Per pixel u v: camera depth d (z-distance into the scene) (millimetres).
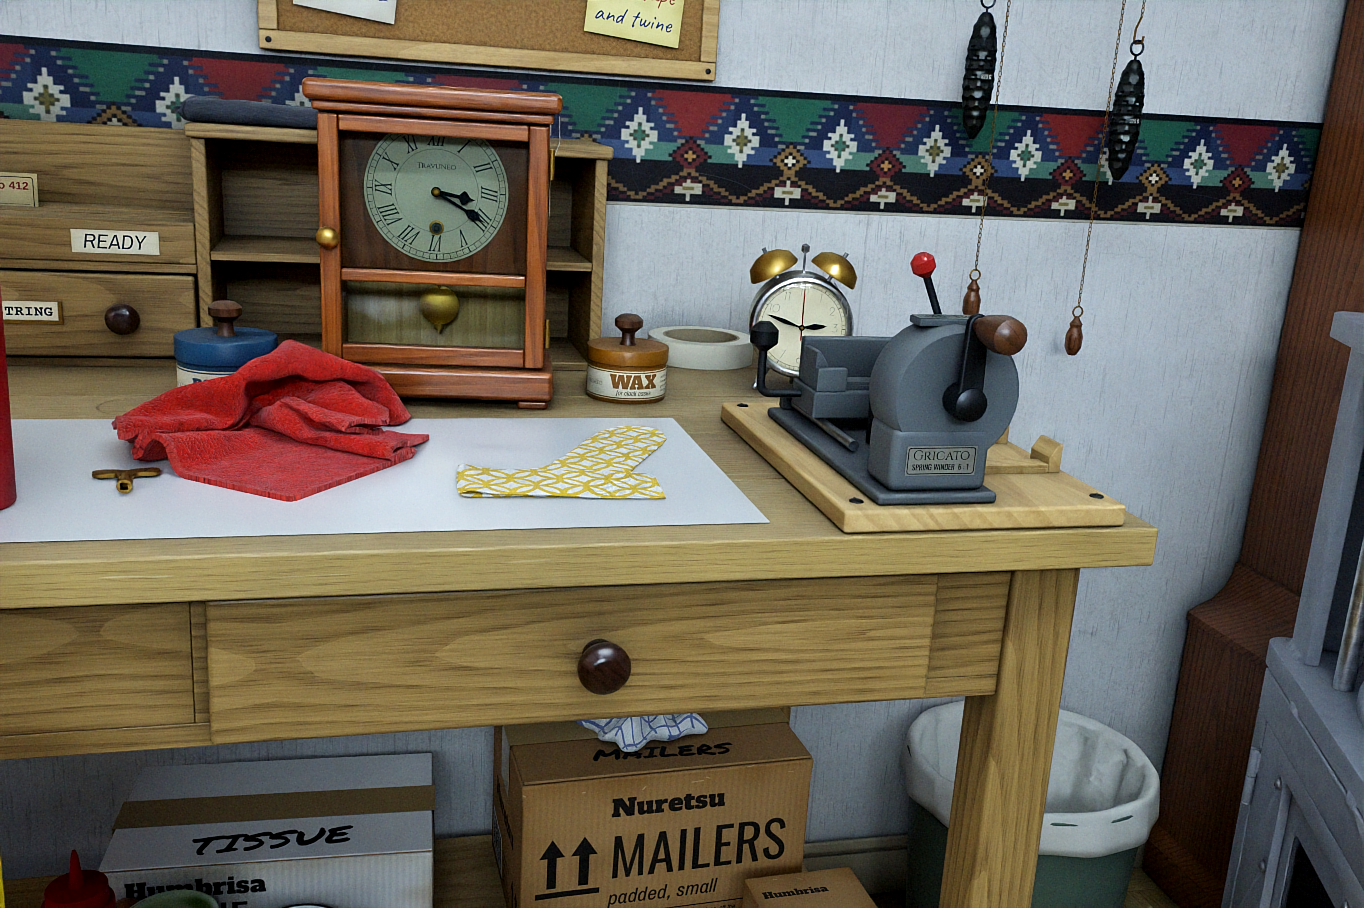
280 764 1350
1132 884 1777
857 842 1686
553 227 1347
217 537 747
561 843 1237
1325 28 1531
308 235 1289
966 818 970
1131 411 1614
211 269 1150
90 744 768
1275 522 1637
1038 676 921
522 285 1062
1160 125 1513
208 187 1137
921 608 867
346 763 1360
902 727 1661
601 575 781
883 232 1464
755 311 1178
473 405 1094
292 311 1305
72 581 704
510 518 808
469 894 1350
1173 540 1685
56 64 1212
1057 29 1448
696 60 1348
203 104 1123
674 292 1422
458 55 1284
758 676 851
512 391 1078
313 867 1198
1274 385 1636
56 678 753
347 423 907
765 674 851
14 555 702
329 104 1001
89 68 1220
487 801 1541
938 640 898
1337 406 1533
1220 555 1711
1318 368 1562
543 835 1229
